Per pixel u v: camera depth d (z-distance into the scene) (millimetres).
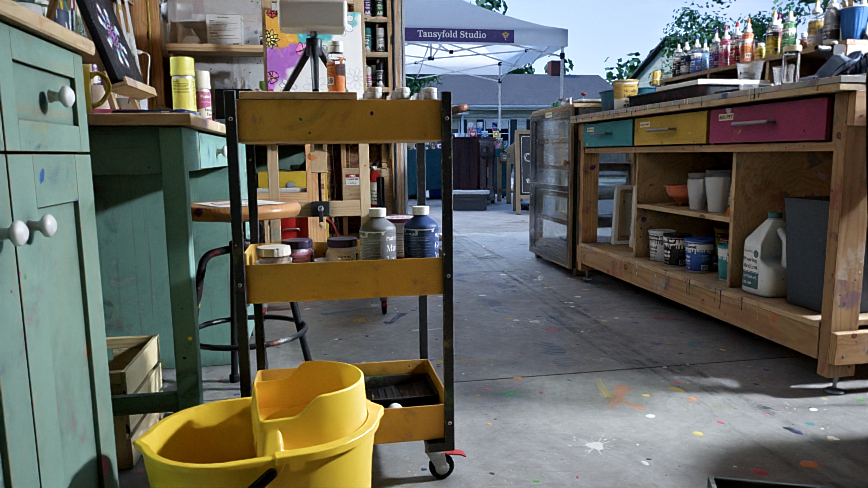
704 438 1536
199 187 2027
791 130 1870
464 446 1510
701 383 1900
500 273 3676
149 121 1261
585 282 3390
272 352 2249
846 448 1475
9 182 773
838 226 1727
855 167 1711
